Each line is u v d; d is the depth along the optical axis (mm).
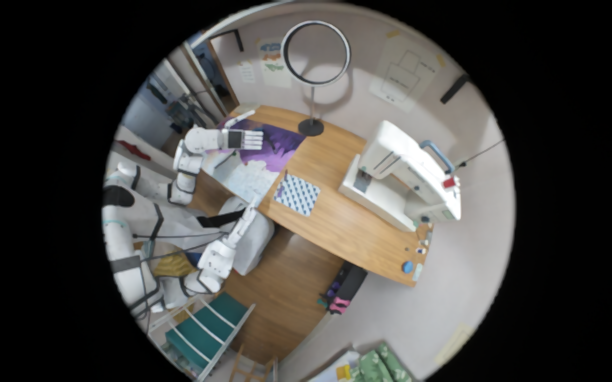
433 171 176
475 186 197
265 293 1006
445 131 196
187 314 525
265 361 716
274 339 857
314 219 430
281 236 1137
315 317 960
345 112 441
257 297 989
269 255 1094
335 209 440
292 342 857
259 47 180
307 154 483
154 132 970
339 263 1098
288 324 927
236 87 452
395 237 423
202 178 1241
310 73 300
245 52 198
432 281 299
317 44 158
